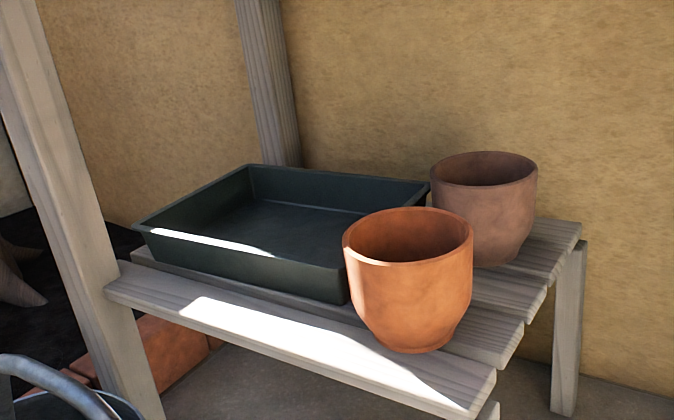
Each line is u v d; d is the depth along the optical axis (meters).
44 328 1.031
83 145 1.371
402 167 0.901
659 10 0.633
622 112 0.695
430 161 0.869
